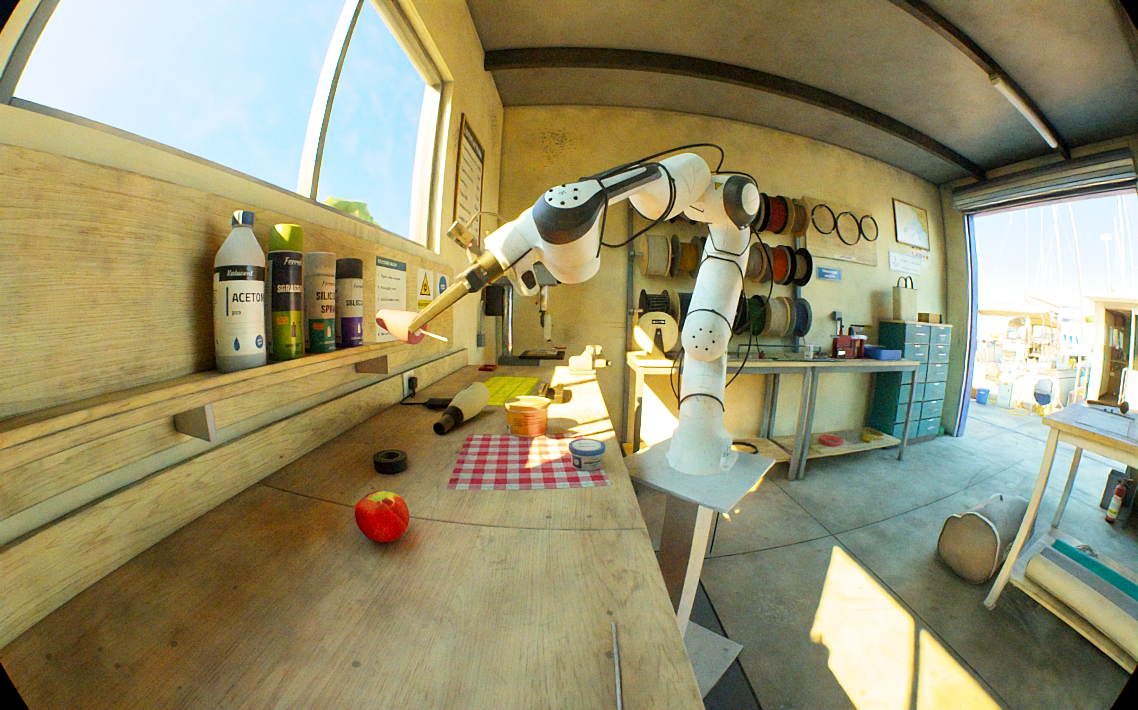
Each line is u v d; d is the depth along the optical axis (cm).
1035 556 46.4
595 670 23.4
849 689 60.9
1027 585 42.8
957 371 256.3
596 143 263.8
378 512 38.1
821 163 261.3
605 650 25.8
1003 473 149.2
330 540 37.8
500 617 29.8
